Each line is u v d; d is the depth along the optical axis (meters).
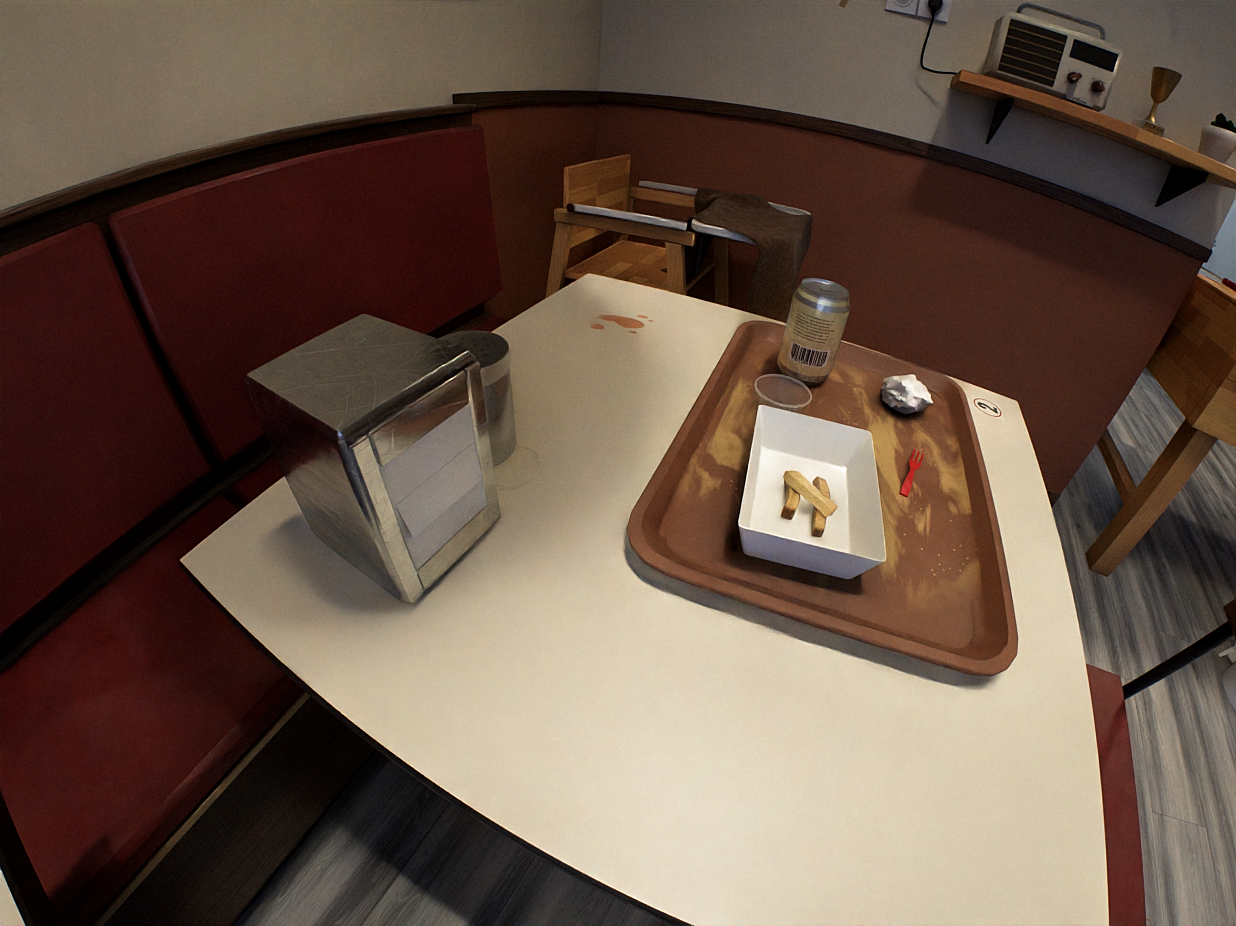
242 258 0.632
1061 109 0.796
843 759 0.259
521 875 0.718
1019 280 1.217
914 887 0.199
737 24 1.177
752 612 0.339
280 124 0.683
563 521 0.394
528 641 0.312
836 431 0.450
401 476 0.270
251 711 0.482
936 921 0.183
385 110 0.859
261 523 0.362
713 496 0.421
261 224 0.641
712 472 0.445
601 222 1.168
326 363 0.276
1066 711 0.271
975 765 0.249
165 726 0.439
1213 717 0.873
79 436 0.474
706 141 1.430
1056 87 0.800
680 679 0.298
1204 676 0.974
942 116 1.085
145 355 0.538
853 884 0.203
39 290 0.388
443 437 0.292
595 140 1.576
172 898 0.408
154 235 0.501
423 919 0.637
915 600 0.346
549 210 1.512
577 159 1.532
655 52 1.322
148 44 0.438
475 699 0.278
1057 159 0.991
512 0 0.993
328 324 0.815
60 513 0.464
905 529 0.403
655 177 1.574
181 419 0.611
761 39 1.177
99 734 0.407
